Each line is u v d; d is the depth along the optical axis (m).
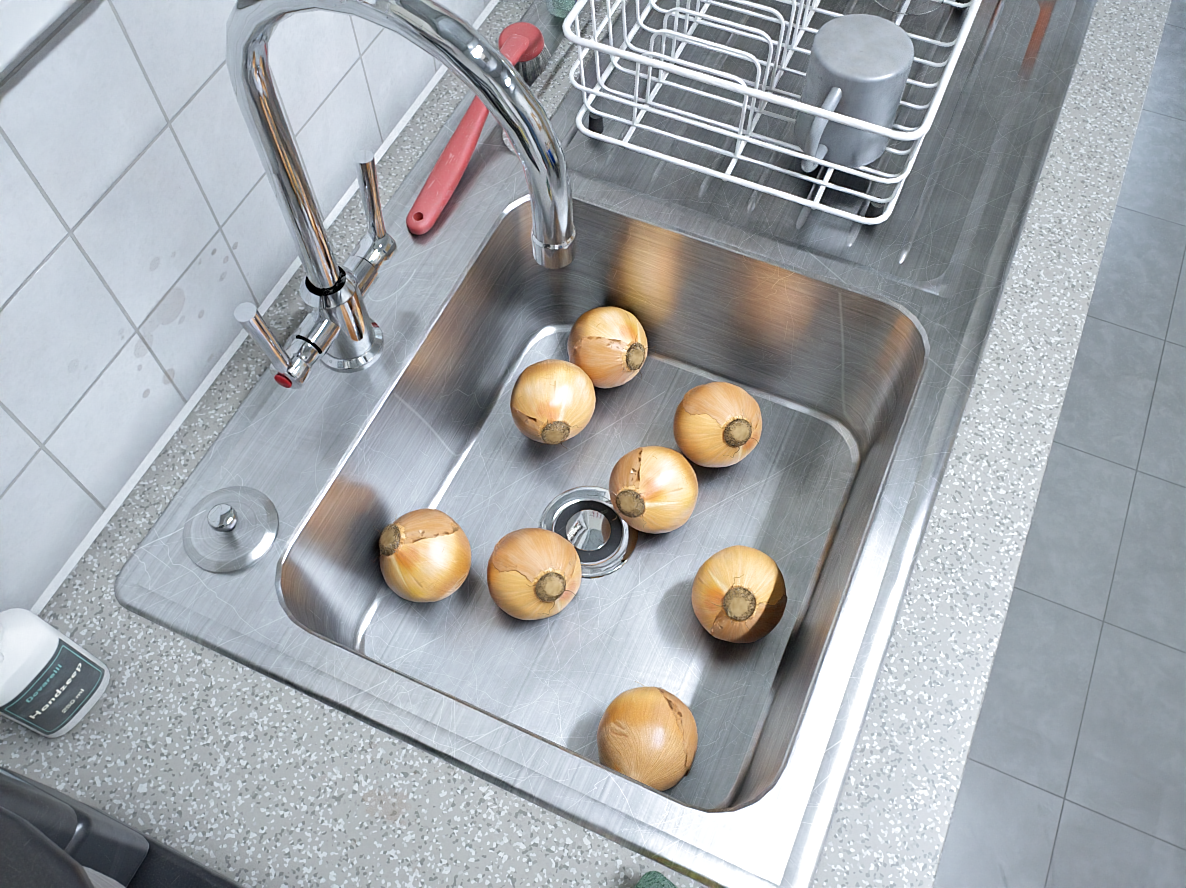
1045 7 1.005
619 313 0.947
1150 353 1.891
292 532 0.734
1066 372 0.795
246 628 0.699
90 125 0.600
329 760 0.657
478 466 0.954
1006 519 0.734
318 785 0.649
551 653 0.865
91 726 0.669
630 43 0.951
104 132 0.612
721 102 0.950
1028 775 1.524
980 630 0.694
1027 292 0.833
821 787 0.641
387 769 0.654
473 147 0.892
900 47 0.808
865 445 0.940
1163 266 1.990
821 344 0.902
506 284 0.933
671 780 0.763
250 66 0.559
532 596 0.824
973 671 0.680
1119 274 1.982
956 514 0.736
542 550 0.829
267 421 0.779
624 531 0.919
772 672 0.854
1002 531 0.729
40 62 0.552
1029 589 1.668
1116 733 1.552
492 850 0.629
